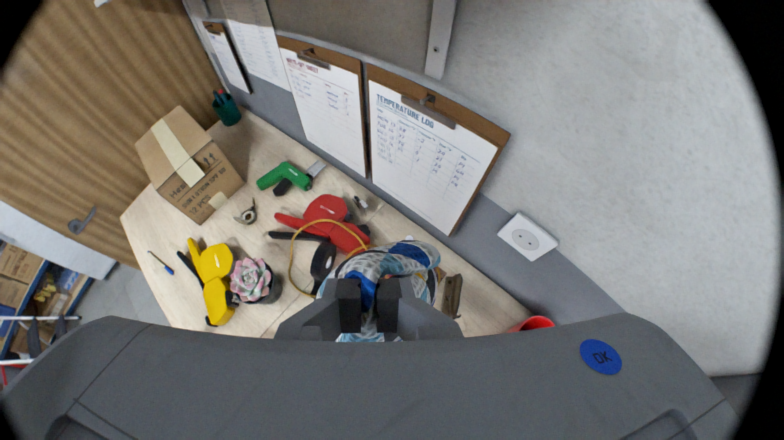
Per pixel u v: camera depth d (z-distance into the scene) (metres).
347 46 0.334
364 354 0.056
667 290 0.222
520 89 0.224
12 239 0.654
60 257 1.031
